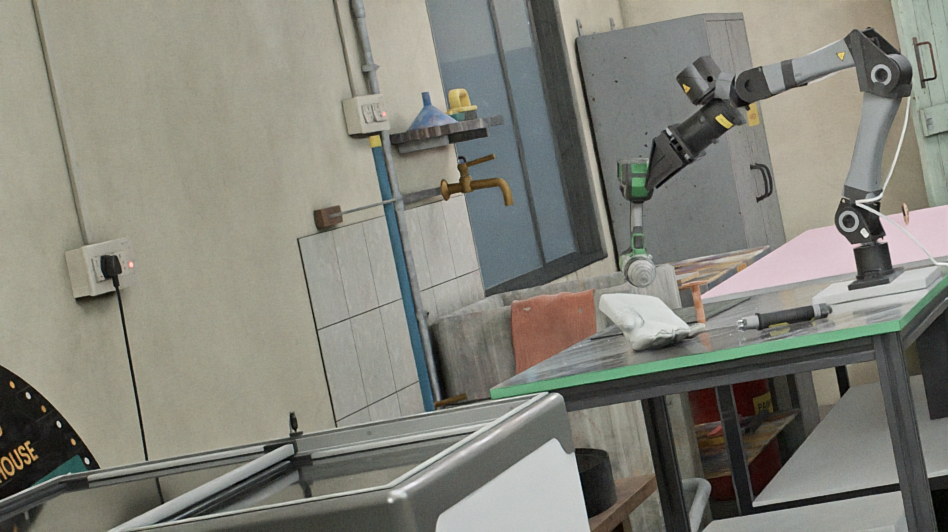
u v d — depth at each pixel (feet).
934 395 22.850
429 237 19.989
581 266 24.573
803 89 27.989
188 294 15.284
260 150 16.835
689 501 20.755
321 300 17.415
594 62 25.686
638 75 25.648
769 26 27.961
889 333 12.579
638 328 13.449
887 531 13.588
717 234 25.722
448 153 20.923
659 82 25.631
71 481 10.383
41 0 13.951
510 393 12.848
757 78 14.235
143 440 13.980
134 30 15.177
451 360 19.399
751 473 25.013
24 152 13.508
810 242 24.240
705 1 28.014
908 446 12.630
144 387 14.457
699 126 14.362
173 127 15.496
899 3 26.425
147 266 14.779
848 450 21.984
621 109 25.704
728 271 22.282
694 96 14.374
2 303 12.980
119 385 14.145
